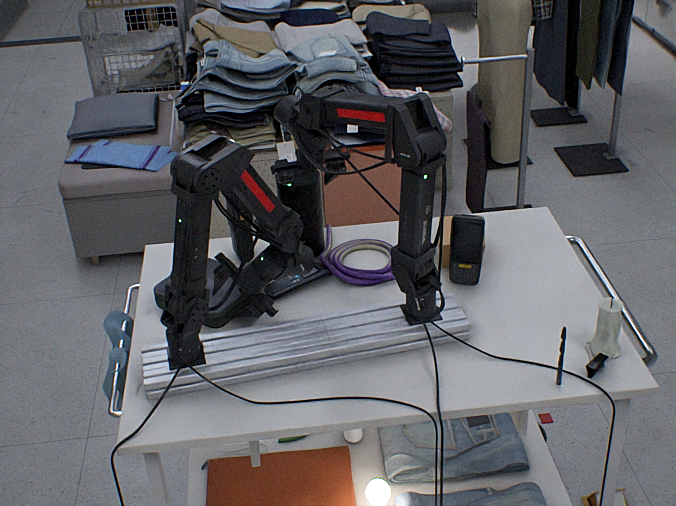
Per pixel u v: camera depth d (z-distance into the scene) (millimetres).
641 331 1865
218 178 1588
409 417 1651
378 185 3562
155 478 1695
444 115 3893
